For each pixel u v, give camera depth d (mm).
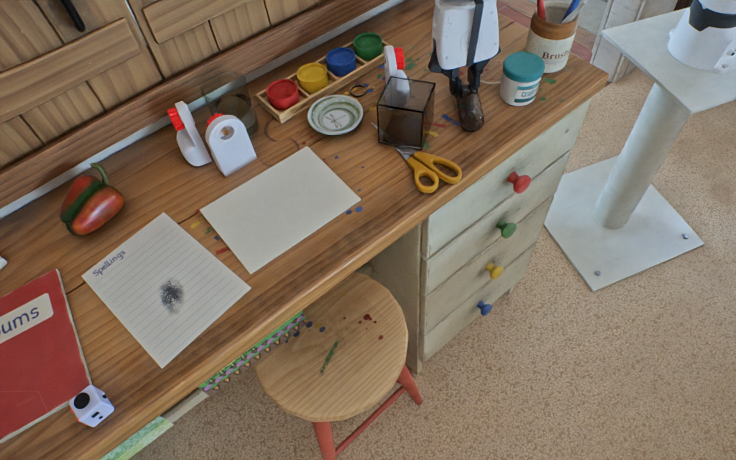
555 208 1826
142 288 685
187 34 766
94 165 721
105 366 623
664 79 1159
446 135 829
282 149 827
